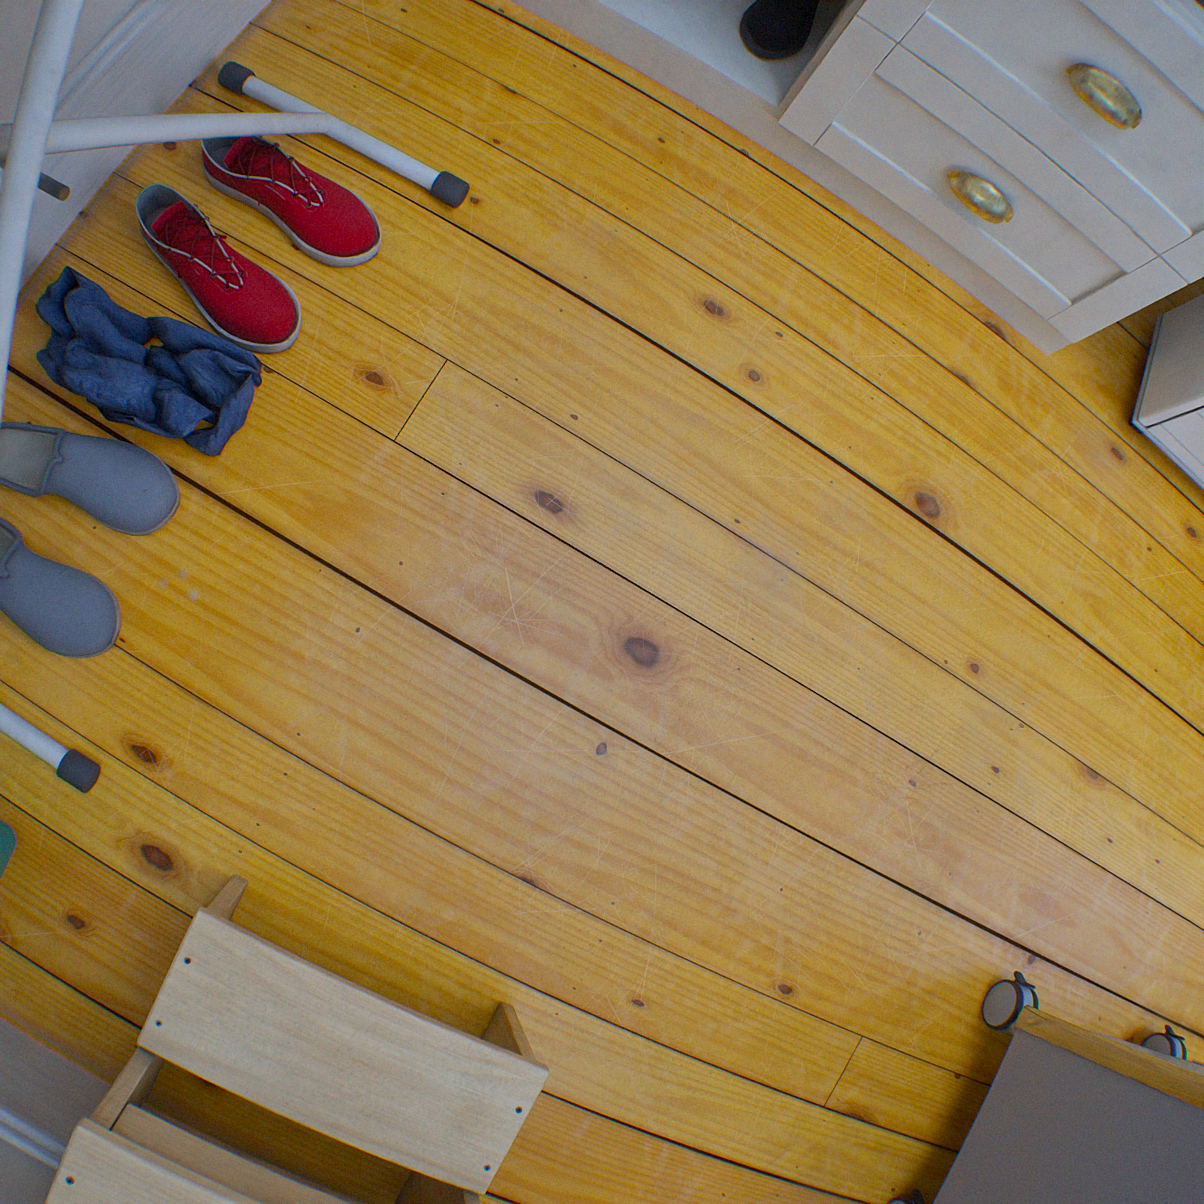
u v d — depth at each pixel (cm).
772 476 111.5
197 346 92.1
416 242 104.6
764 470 111.4
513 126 109.4
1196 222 85.9
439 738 98.7
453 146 107.2
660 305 110.9
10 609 83.6
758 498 110.7
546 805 100.5
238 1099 88.2
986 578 117.5
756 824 105.9
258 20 103.1
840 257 118.2
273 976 72.1
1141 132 80.1
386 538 99.9
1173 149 79.3
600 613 104.5
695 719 105.6
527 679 101.7
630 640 104.9
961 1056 108.9
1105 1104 81.7
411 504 100.9
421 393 102.6
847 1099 104.5
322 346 100.6
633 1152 97.6
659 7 107.1
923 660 113.7
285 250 100.7
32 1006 83.9
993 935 111.9
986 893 112.3
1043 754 116.8
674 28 107.1
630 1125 98.0
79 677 90.1
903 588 114.1
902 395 117.7
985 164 97.8
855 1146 104.0
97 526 92.3
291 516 97.7
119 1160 50.4
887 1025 106.9
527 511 103.9
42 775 87.7
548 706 101.9
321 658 96.7
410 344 103.0
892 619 113.2
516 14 111.7
